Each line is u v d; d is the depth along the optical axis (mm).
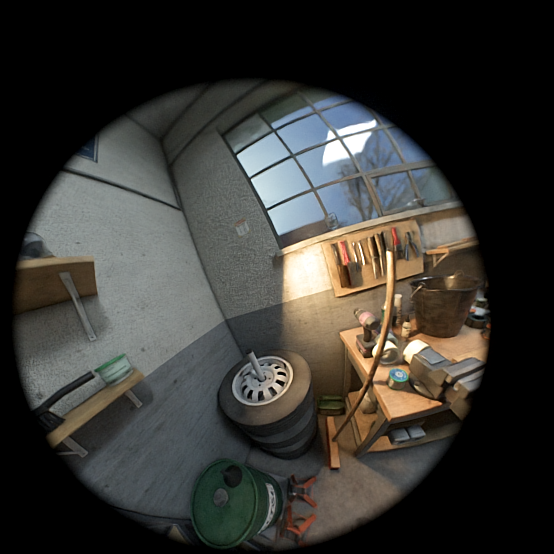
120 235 338
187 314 674
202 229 769
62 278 104
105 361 248
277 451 469
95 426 138
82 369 172
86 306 220
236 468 330
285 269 687
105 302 287
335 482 287
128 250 381
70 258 100
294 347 859
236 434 681
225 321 1009
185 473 282
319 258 587
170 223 637
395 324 419
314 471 406
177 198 685
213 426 556
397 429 183
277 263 690
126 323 355
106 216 261
